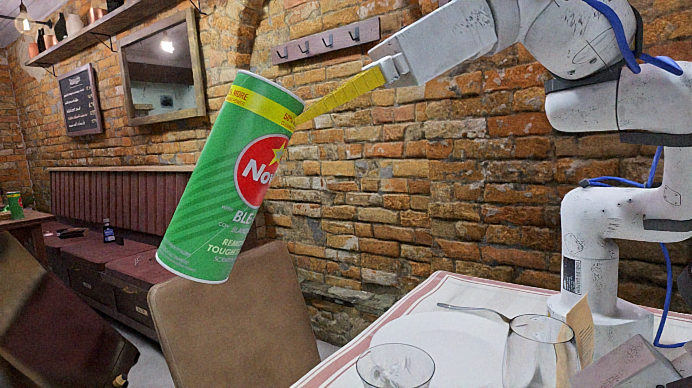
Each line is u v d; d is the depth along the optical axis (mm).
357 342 719
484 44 300
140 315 2211
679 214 508
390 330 728
